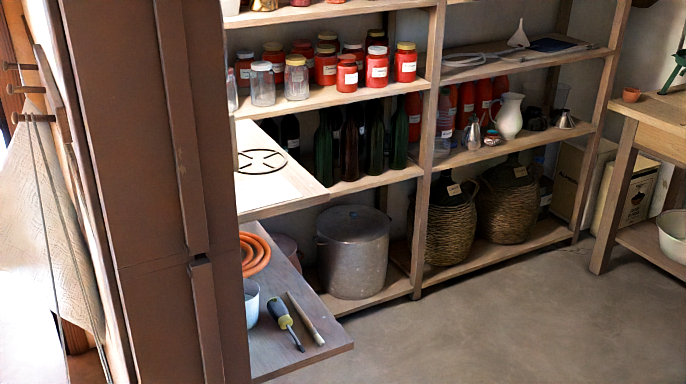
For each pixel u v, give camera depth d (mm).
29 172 1226
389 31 2444
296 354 1108
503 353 2458
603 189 3103
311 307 1225
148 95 640
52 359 2415
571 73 3123
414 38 2571
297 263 2464
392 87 2204
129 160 661
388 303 2732
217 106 682
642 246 2787
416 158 2533
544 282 2875
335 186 2300
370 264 2539
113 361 1666
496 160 3136
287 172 1153
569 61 2555
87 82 606
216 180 722
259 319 1192
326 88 2190
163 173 686
